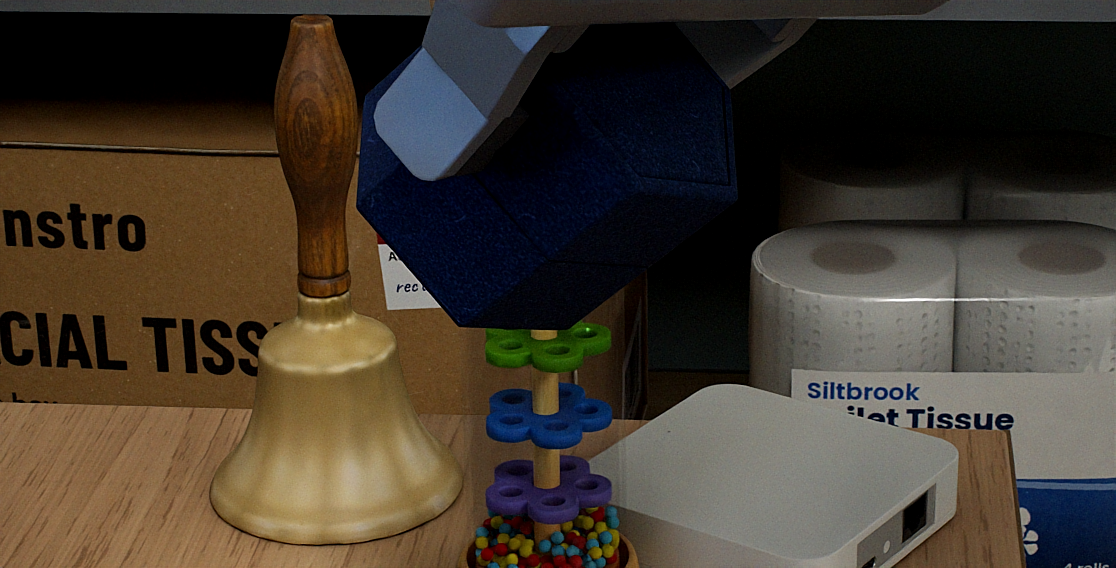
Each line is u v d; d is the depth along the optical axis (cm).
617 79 46.1
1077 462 127.9
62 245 128.9
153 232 127.9
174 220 127.6
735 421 83.2
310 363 80.7
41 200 128.2
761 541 75.6
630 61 46.8
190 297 128.8
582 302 48.6
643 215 46.0
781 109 159.5
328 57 78.4
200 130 128.7
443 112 43.9
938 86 157.8
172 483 85.1
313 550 80.6
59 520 82.9
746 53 50.8
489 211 46.2
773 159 160.8
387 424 81.9
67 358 131.3
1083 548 129.8
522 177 45.6
